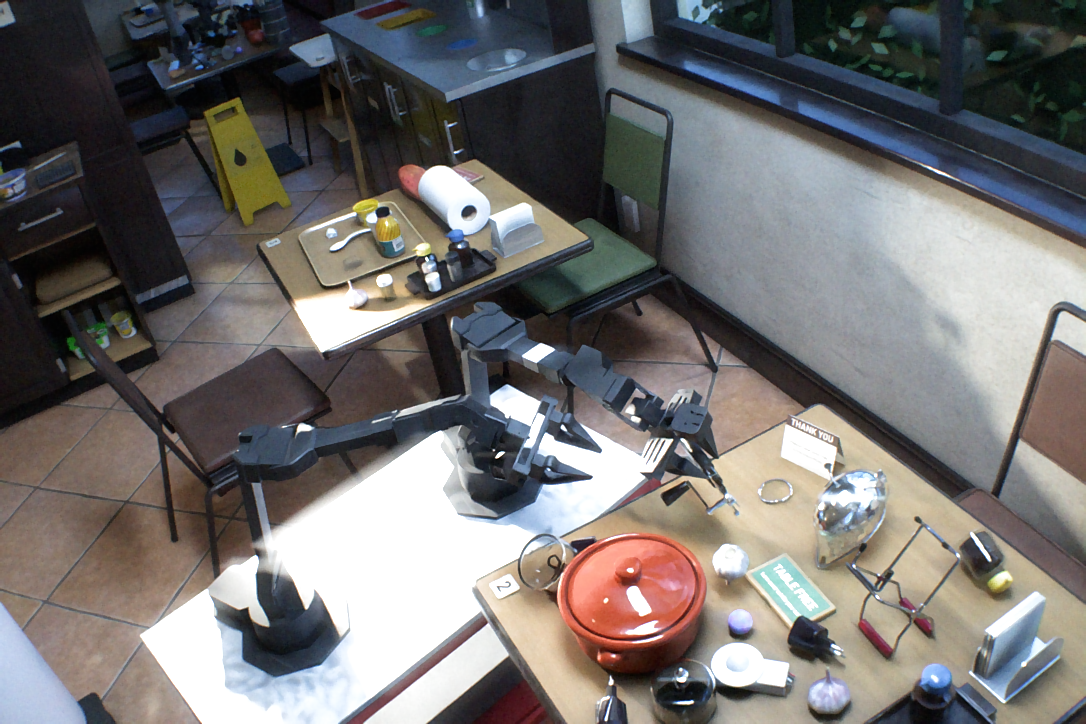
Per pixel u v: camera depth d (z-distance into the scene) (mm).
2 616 2013
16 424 3656
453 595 1728
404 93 3484
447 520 1891
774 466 1654
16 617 2748
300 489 2996
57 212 3284
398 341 3586
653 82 2905
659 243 2798
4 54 3410
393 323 2292
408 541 1864
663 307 3432
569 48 3087
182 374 3704
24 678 2027
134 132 4917
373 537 1891
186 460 2380
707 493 1634
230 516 2955
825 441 1586
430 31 3674
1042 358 1675
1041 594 1317
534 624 1478
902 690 1249
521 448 1385
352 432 1454
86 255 3760
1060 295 1784
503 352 1579
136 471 3241
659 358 3190
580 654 1415
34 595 2815
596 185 3386
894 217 2163
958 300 2074
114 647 2582
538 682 1388
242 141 4640
